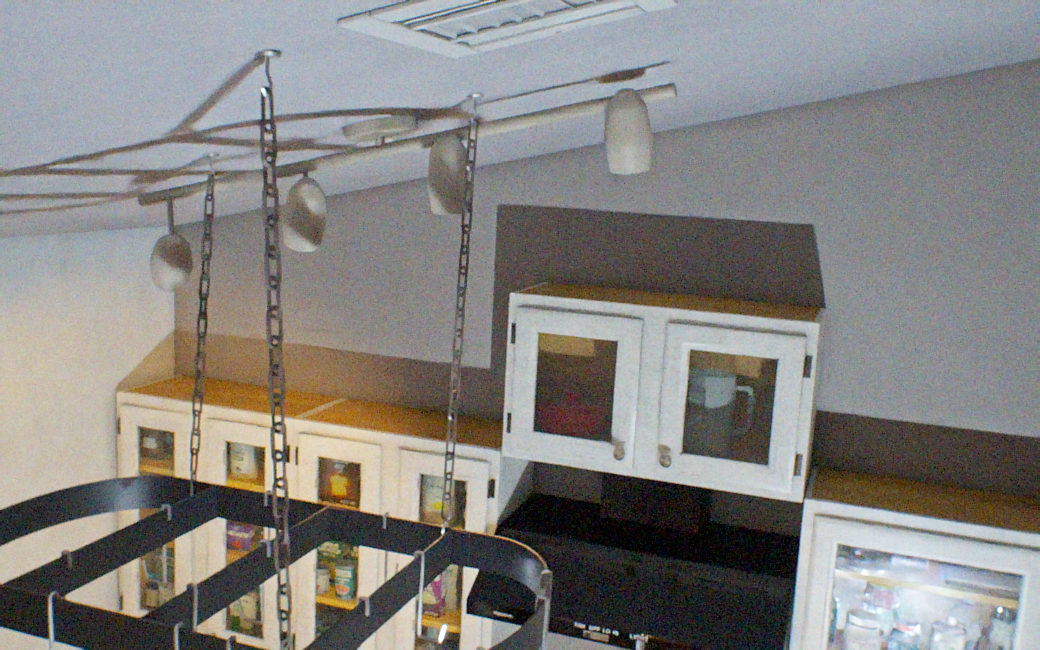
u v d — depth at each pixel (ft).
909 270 8.032
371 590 8.998
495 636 8.821
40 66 2.833
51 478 9.179
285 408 9.479
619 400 7.961
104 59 2.873
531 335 8.147
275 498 3.440
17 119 3.533
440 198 4.905
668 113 7.107
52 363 9.051
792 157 8.223
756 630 7.398
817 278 8.283
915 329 8.076
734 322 7.629
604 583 7.903
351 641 3.982
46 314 8.927
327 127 5.004
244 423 9.284
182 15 2.548
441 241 9.403
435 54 3.591
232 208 9.356
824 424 8.422
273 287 3.283
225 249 10.241
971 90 7.707
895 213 8.011
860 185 8.073
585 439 8.134
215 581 4.243
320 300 9.938
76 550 4.409
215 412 9.403
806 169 8.198
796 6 3.803
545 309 8.132
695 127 8.459
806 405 7.527
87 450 9.574
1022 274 7.756
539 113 4.830
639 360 7.878
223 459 9.388
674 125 8.178
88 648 3.913
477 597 7.958
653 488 8.326
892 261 8.067
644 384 7.938
